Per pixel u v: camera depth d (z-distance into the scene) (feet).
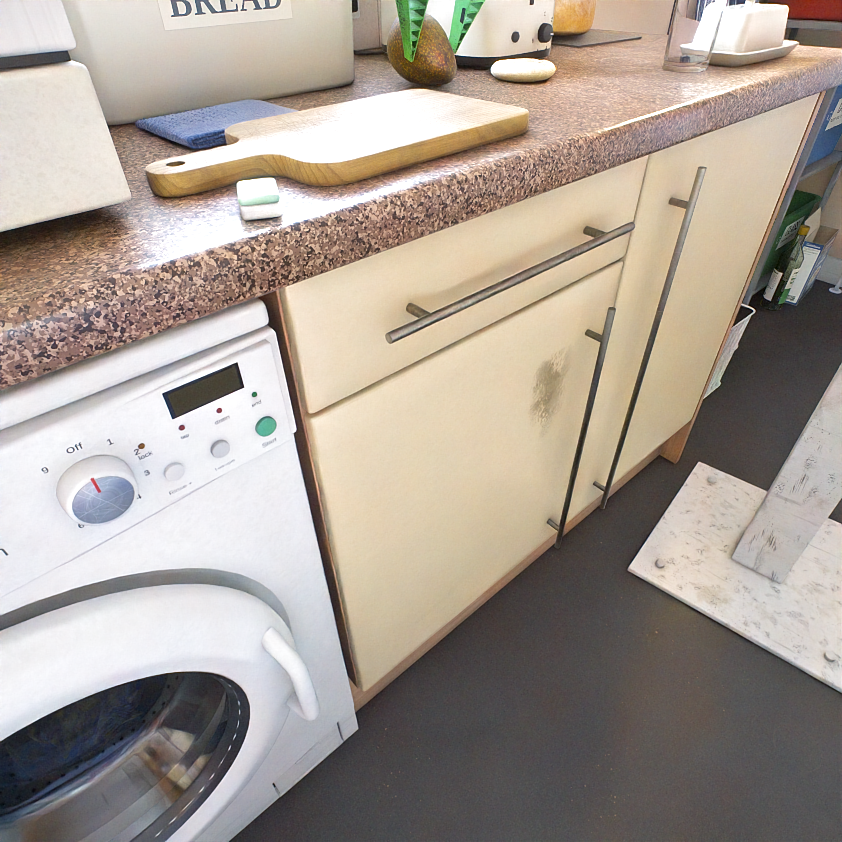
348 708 2.901
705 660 3.479
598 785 2.976
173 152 1.650
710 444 4.964
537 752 3.104
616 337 2.747
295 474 1.772
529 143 1.640
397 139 1.481
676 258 2.498
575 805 2.909
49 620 1.332
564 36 3.414
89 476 1.187
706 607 3.710
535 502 3.088
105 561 1.414
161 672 1.555
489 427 2.345
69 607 1.376
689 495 4.460
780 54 2.644
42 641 1.296
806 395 5.463
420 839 2.813
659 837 2.798
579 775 3.014
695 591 3.803
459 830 2.838
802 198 6.912
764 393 5.502
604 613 3.737
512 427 2.480
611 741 3.138
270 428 1.525
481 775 3.024
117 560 1.438
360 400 1.758
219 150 1.437
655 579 3.881
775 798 2.914
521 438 2.591
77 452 1.208
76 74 1.043
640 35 3.454
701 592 3.796
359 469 1.901
